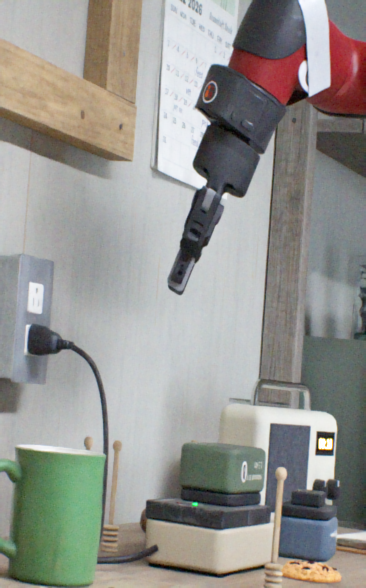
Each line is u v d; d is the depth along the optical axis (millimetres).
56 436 1919
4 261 1742
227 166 1762
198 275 2320
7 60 1689
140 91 2096
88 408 1998
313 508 1894
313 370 2612
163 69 2144
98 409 2026
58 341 1744
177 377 2265
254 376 2567
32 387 1855
